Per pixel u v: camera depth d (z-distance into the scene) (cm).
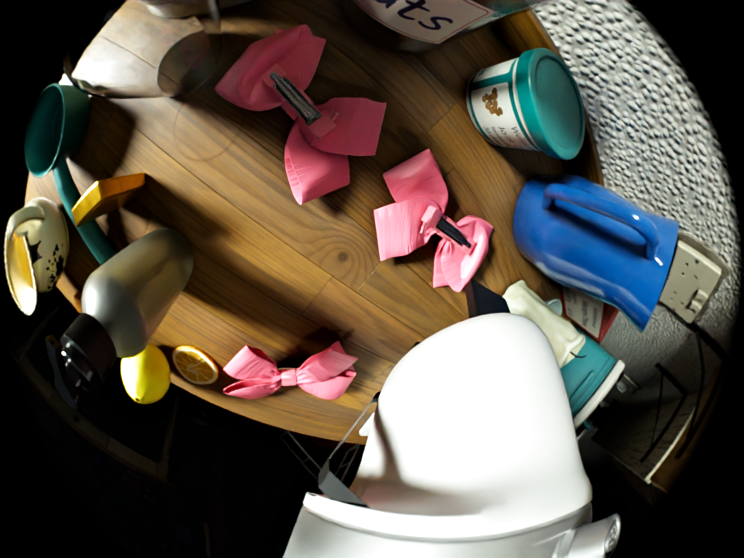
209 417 132.3
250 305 17.4
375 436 5.5
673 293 12.0
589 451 178.9
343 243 17.6
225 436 150.6
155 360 13.2
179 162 11.5
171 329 15.8
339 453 204.1
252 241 15.5
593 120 13.3
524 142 13.1
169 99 9.1
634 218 6.6
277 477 160.0
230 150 12.5
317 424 26.3
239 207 14.3
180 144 11.0
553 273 17.7
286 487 155.3
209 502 81.2
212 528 61.9
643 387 29.5
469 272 19.4
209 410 133.0
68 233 8.1
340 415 26.5
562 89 9.2
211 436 135.7
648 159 9.2
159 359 13.8
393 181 16.1
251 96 10.6
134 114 8.2
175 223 13.0
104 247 9.8
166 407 113.9
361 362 23.2
